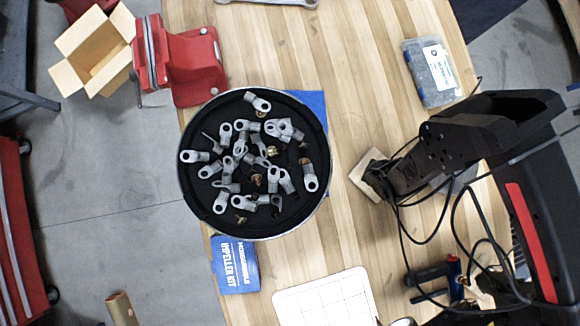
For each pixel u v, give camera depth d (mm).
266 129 513
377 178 533
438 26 669
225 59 665
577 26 1393
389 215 637
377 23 670
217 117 522
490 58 1586
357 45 666
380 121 653
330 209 639
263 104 523
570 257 168
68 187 1545
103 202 1538
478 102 252
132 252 1518
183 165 495
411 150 363
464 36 1087
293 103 501
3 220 1171
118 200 1539
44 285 1353
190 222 1529
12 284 1118
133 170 1550
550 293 187
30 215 1534
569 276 166
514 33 1600
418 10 673
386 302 623
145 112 1572
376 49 665
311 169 478
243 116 524
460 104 260
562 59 1588
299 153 520
